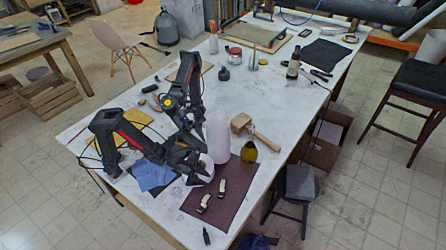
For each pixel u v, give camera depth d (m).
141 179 1.182
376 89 2.941
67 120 2.705
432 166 2.172
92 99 2.949
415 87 1.761
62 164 2.290
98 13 4.699
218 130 1.063
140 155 1.286
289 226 1.837
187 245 0.968
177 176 1.190
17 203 2.029
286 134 1.361
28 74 2.972
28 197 2.064
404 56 3.431
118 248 1.760
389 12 1.941
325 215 1.888
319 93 1.602
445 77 1.821
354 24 2.128
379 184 2.060
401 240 1.751
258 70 1.805
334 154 1.974
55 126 2.644
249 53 1.977
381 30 3.352
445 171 2.134
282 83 1.687
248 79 1.730
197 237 0.988
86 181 2.155
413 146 2.330
